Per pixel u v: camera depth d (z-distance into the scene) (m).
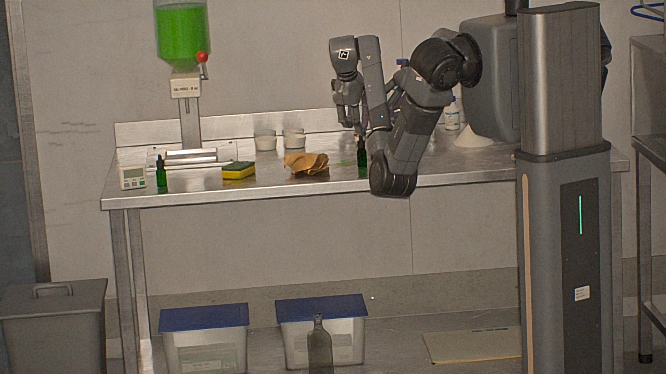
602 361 3.907
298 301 4.799
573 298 3.818
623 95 5.107
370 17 4.983
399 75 4.338
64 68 4.948
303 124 4.965
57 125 4.989
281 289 5.168
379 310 5.211
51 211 5.054
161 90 4.988
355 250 5.162
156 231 5.096
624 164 4.359
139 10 4.922
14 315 4.650
